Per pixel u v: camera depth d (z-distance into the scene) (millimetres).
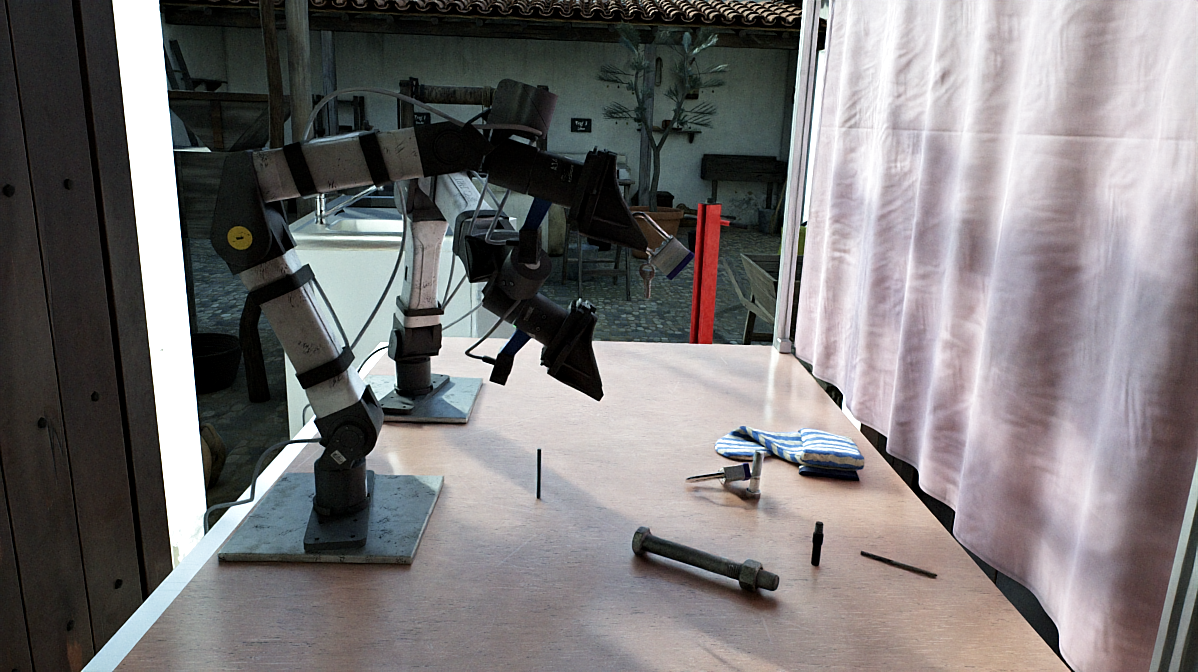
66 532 1502
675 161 10616
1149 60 761
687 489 1167
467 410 1417
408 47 10150
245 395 3784
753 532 1051
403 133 915
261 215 904
